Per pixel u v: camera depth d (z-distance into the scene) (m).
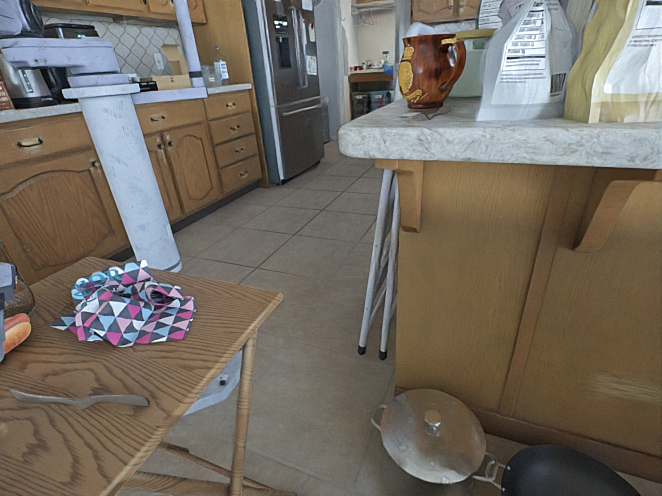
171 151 2.260
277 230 2.426
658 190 0.612
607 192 0.572
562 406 0.891
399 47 4.363
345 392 1.186
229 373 1.232
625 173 0.498
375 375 1.243
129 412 0.385
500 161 0.408
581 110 0.407
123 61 2.512
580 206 0.671
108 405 0.395
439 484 0.741
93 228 1.859
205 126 2.532
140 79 2.177
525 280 0.779
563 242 0.712
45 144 1.601
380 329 1.457
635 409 0.817
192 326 0.512
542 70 0.406
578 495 0.845
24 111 1.500
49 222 1.660
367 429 1.060
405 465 0.764
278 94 2.967
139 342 0.483
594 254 0.700
